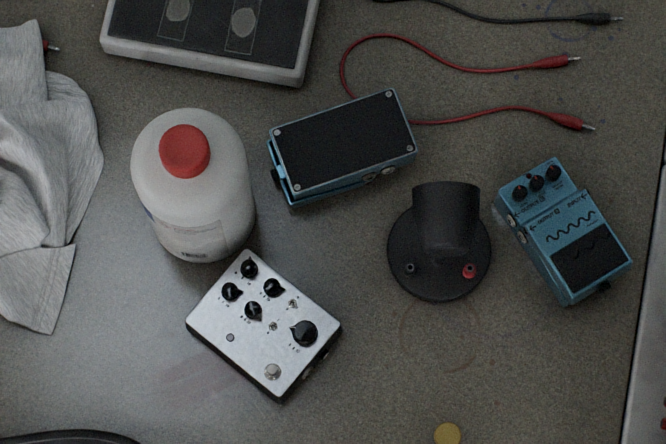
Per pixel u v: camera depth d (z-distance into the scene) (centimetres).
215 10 162.2
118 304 159.3
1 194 159.8
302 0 162.4
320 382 157.5
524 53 165.6
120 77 165.0
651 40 166.0
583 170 162.6
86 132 161.9
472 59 165.5
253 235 161.0
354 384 157.4
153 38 161.5
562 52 165.7
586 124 163.8
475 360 158.0
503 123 163.8
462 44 165.9
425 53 165.6
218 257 158.7
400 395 157.2
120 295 159.6
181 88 164.7
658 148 163.2
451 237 146.5
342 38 166.0
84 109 161.3
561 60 164.4
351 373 157.7
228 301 155.9
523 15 166.6
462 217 146.7
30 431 156.3
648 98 164.5
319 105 164.3
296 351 154.7
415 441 156.1
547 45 165.8
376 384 157.4
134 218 161.5
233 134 144.7
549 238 155.2
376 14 166.7
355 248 160.7
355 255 160.5
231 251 158.9
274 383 154.0
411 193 162.1
